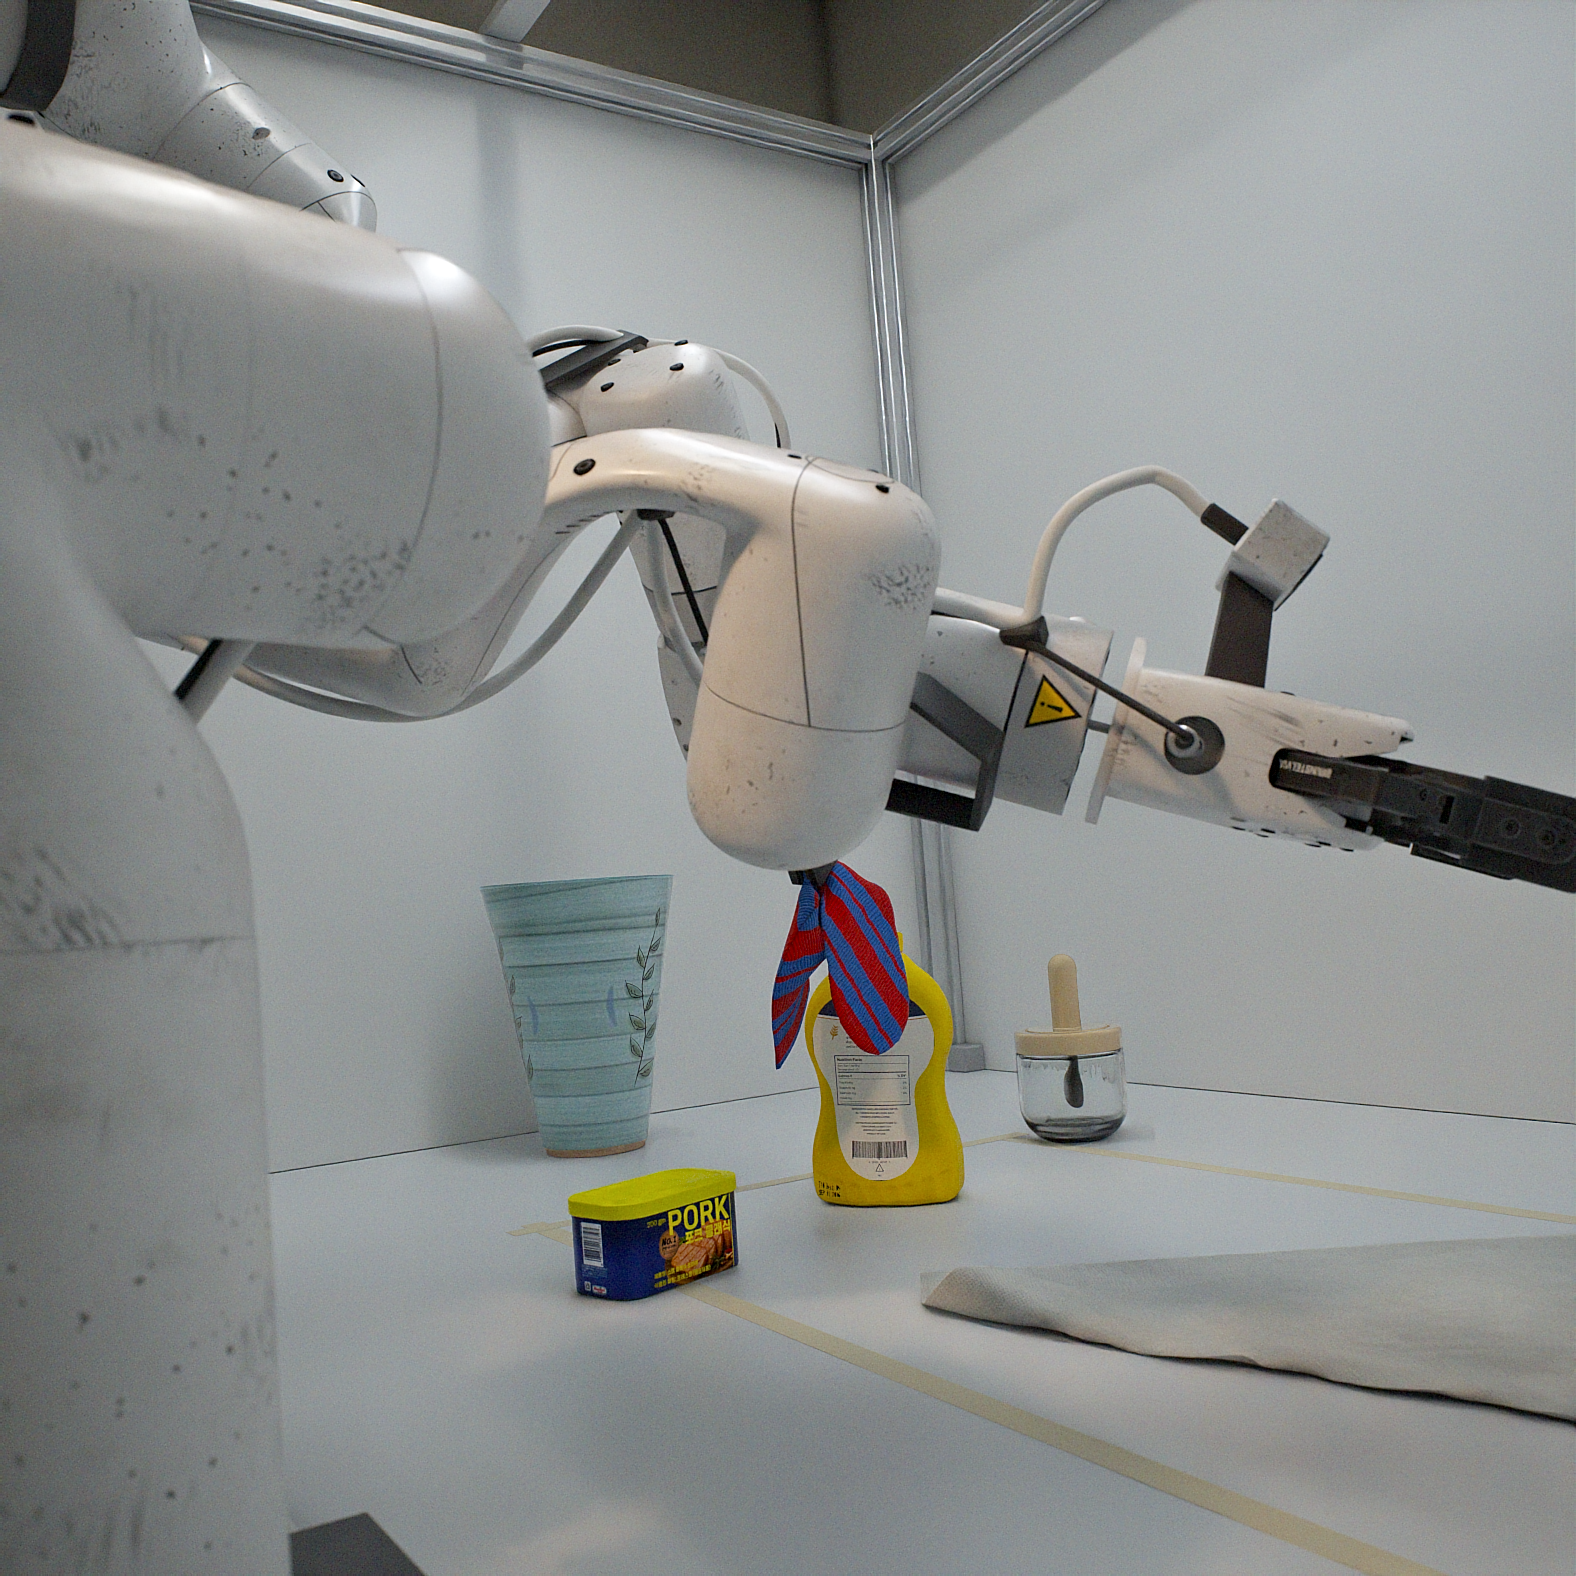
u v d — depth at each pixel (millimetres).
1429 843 503
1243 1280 696
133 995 250
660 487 482
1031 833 1493
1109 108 1375
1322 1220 811
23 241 248
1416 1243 744
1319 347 1187
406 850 1314
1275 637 1232
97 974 245
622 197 1499
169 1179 252
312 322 287
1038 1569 427
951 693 542
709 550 714
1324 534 517
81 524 260
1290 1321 624
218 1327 258
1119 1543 440
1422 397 1111
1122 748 533
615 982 1187
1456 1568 408
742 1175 1069
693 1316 715
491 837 1358
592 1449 549
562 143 1468
